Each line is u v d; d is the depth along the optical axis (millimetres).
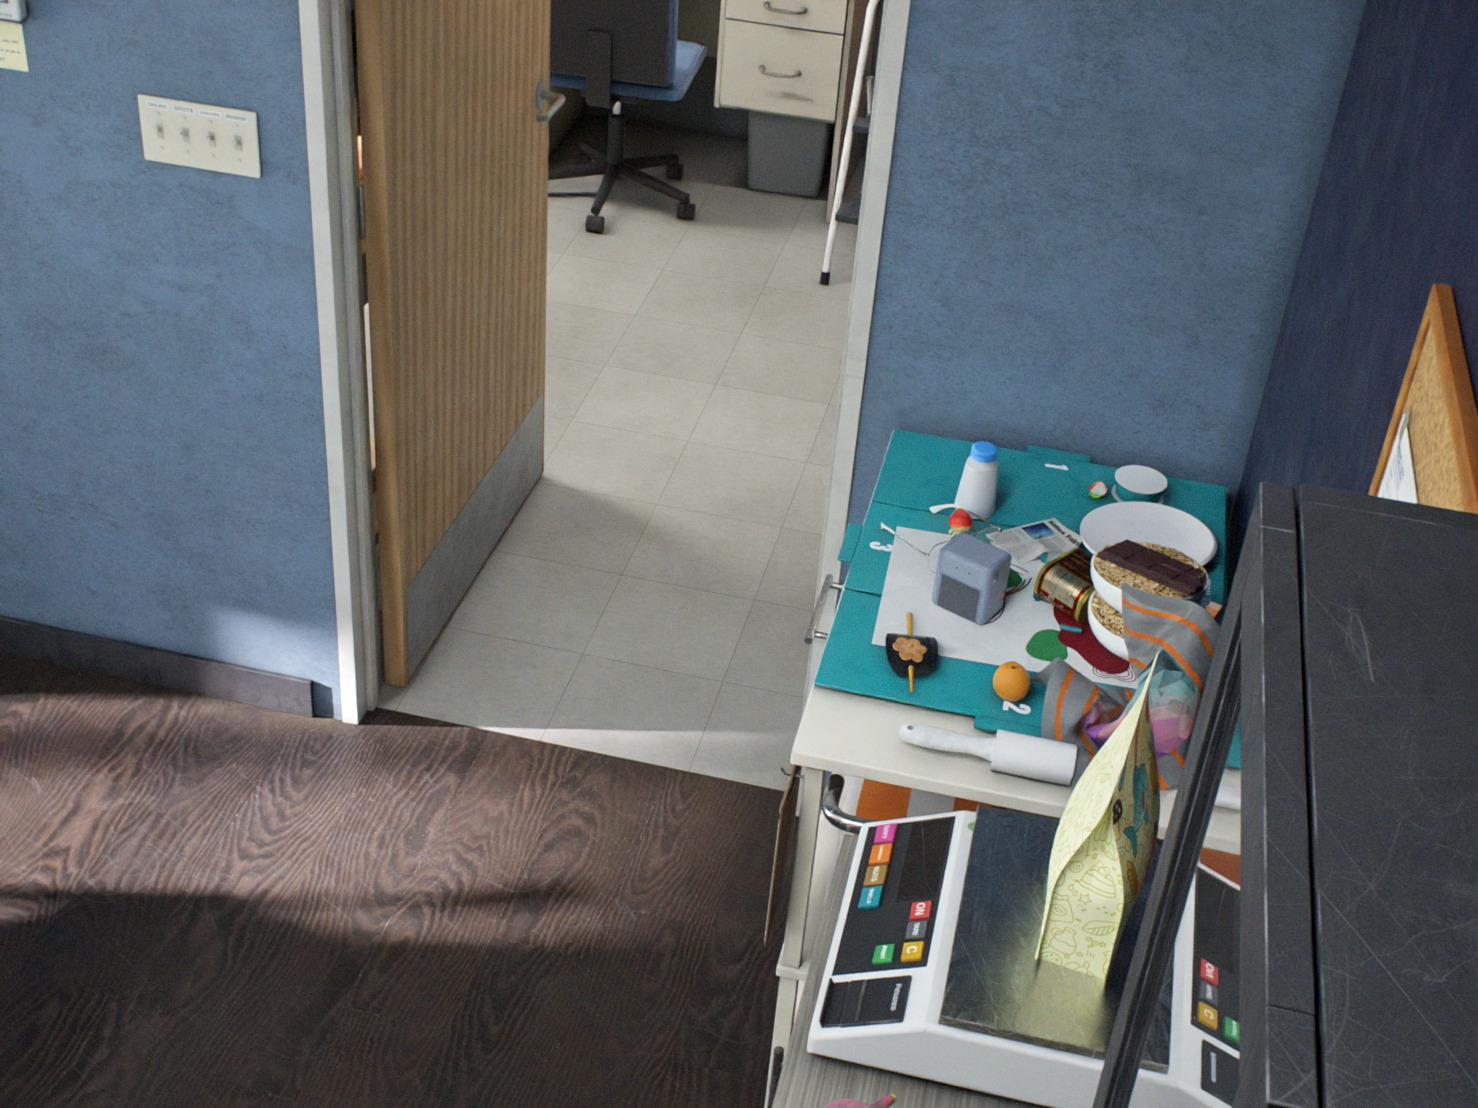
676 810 3591
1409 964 696
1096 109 2733
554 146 6186
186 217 3189
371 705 3766
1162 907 1092
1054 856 1915
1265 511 954
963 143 2806
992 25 2701
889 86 2781
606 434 4718
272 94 3026
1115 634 2500
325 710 3740
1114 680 2513
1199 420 2963
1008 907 2020
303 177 3095
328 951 3238
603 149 6218
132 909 3288
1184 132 2721
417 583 3772
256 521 3516
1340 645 859
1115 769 1857
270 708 3755
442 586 3934
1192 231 2799
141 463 3504
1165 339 2902
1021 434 3048
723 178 6087
